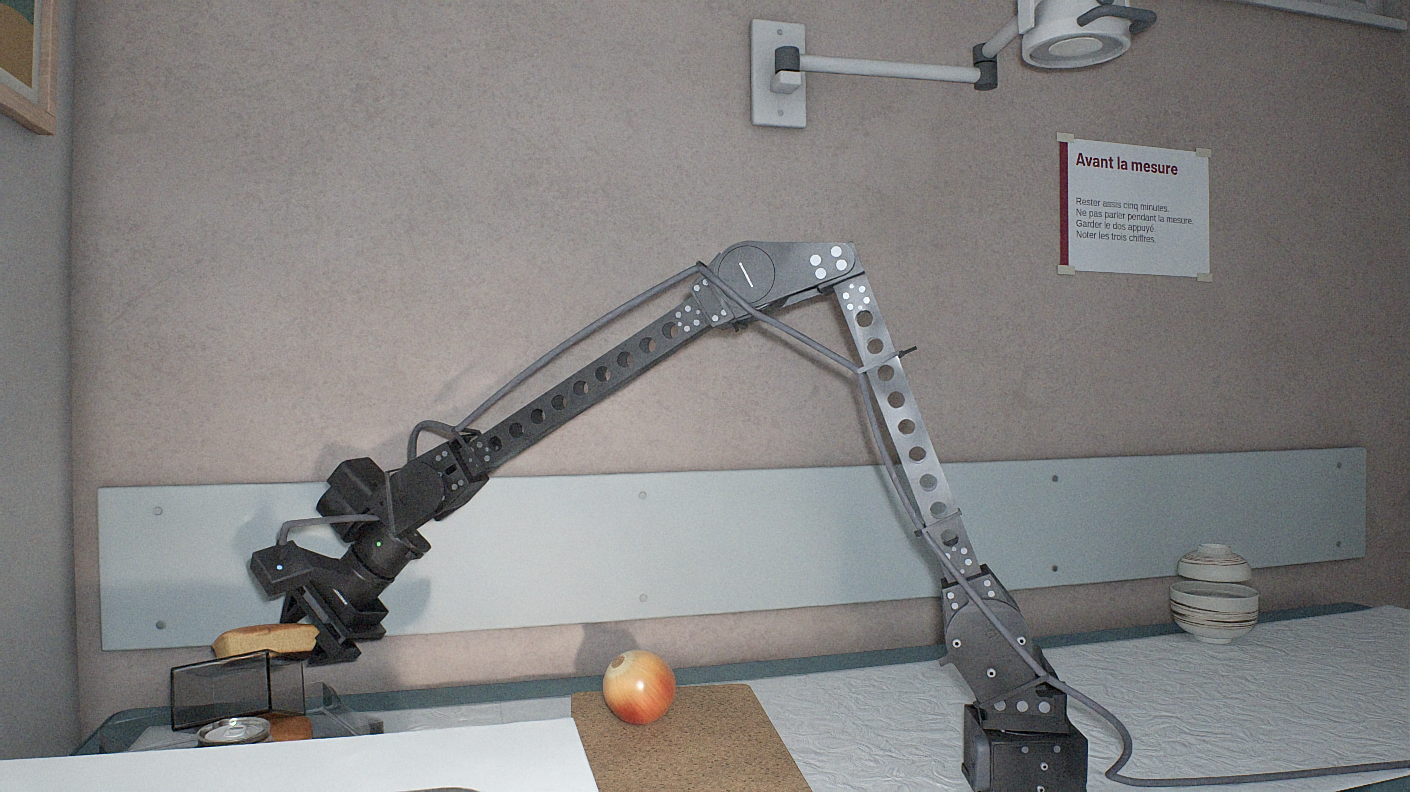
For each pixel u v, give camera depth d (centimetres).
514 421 92.2
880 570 132.8
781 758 90.9
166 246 109.2
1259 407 152.8
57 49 97.0
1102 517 142.9
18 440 92.9
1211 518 148.6
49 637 99.1
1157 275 147.1
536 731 46.9
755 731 98.2
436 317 117.7
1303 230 155.4
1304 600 155.7
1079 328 143.1
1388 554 161.1
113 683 107.6
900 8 134.9
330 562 92.0
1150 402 146.7
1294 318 154.8
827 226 131.8
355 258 115.1
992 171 138.9
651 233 125.1
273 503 111.5
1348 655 120.8
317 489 112.8
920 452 135.8
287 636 93.9
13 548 91.3
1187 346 148.7
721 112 127.7
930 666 121.0
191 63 109.8
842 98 132.4
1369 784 81.8
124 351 108.0
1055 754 77.9
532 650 121.0
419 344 117.2
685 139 126.3
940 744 94.5
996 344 139.1
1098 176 143.9
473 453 92.3
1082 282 143.2
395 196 116.3
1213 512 148.7
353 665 115.0
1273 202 153.6
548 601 120.3
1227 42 151.1
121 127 107.8
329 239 114.2
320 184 113.9
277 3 112.4
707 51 127.1
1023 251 140.4
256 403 112.0
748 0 128.7
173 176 109.4
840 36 132.4
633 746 94.2
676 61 125.9
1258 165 152.7
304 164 113.4
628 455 124.3
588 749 93.4
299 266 113.3
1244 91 152.0
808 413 131.1
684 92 126.3
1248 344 152.1
